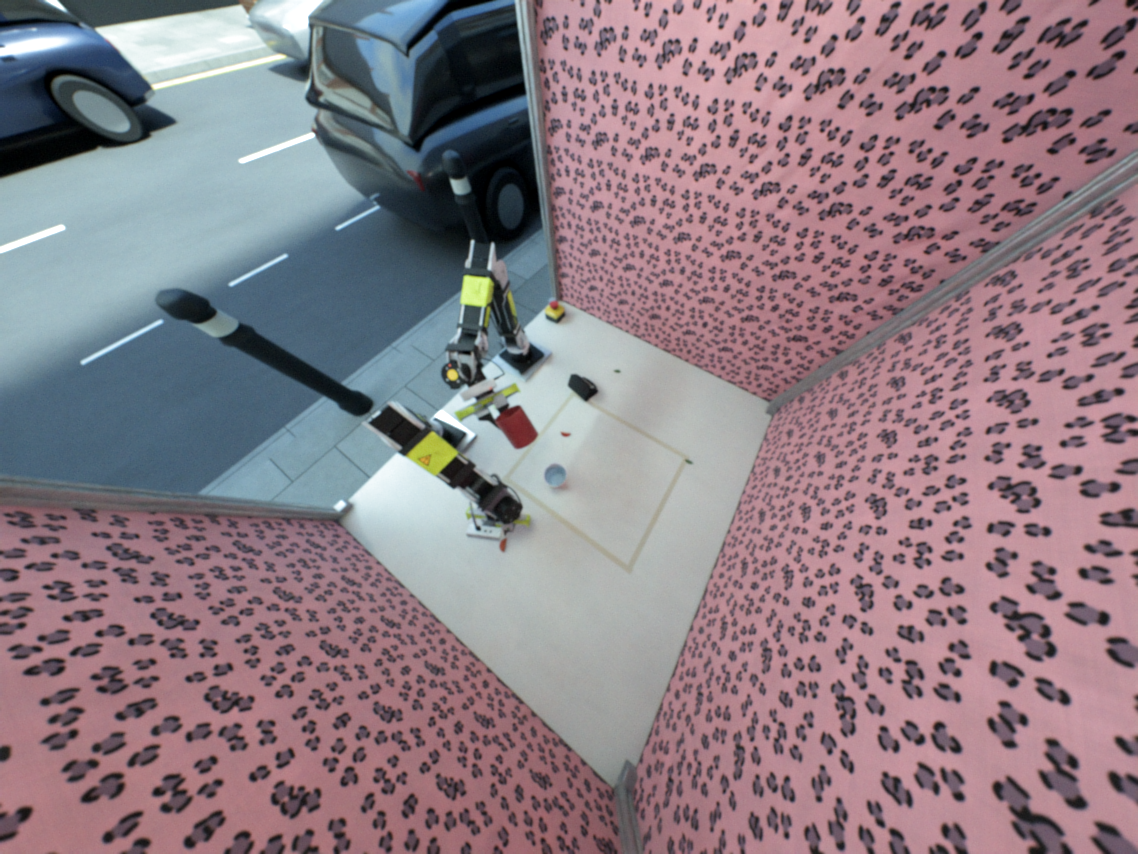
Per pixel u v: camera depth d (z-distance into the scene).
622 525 0.822
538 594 0.741
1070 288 0.352
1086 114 0.347
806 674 0.383
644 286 0.935
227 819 0.250
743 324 0.837
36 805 0.203
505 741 0.515
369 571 0.704
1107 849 0.166
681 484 0.880
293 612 0.470
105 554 0.369
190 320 1.047
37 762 0.217
